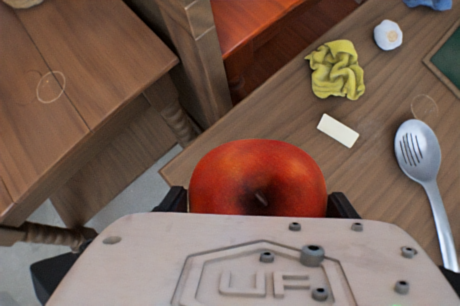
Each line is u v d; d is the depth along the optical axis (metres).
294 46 1.196
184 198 0.177
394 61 0.571
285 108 0.565
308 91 0.570
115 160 1.103
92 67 0.598
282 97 0.571
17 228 0.684
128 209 1.303
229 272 0.079
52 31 0.633
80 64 0.603
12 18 0.661
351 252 0.089
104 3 0.636
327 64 0.572
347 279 0.076
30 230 0.751
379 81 0.563
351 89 0.542
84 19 0.631
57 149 0.563
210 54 0.527
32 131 0.577
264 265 0.085
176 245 0.092
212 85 0.611
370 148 0.536
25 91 0.602
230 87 0.860
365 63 0.574
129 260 0.084
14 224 0.668
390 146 0.533
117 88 0.581
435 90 0.550
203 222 0.108
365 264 0.083
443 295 0.068
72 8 0.643
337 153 0.539
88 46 0.612
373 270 0.080
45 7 0.655
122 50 0.601
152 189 1.315
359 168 0.529
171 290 0.072
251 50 0.712
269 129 0.559
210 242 0.094
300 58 0.587
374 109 0.552
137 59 0.592
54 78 0.601
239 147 0.172
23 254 1.291
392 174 0.522
